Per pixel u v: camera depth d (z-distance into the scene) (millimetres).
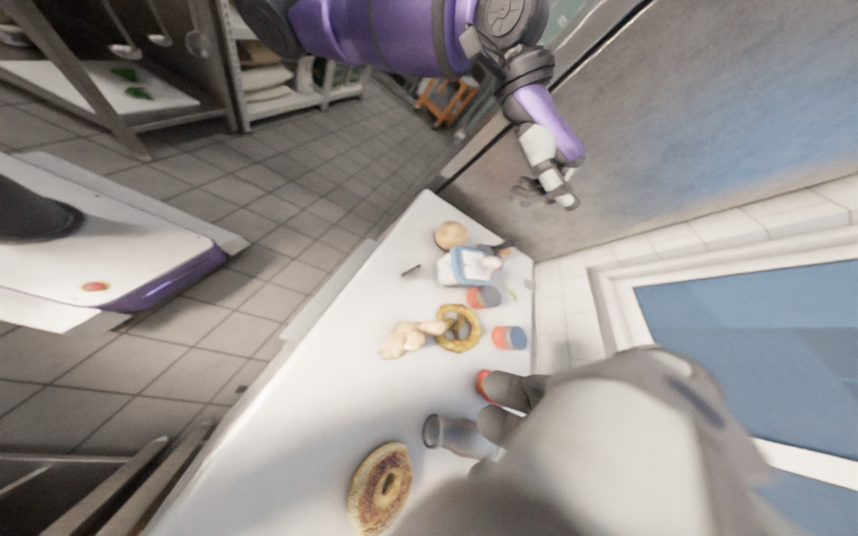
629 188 577
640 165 519
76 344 649
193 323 805
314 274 1129
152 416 670
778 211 509
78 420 600
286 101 1369
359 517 247
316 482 260
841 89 347
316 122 1604
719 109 400
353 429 302
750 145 437
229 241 849
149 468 630
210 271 859
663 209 609
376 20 303
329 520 252
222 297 883
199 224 815
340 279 399
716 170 491
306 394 289
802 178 467
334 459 278
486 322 553
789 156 438
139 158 915
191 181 995
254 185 1149
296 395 283
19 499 454
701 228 606
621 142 485
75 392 615
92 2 827
